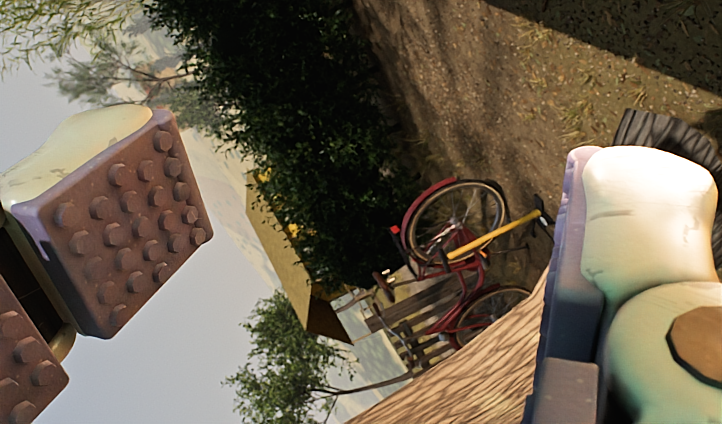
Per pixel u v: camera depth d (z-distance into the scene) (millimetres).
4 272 66
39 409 68
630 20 1931
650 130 1974
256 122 4580
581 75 2359
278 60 4686
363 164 5380
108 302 74
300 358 37757
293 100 4824
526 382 2023
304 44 4505
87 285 71
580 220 54
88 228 70
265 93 4855
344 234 5727
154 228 80
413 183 5486
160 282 83
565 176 63
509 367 2039
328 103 5052
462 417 2060
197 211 87
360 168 5387
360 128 5133
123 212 75
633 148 62
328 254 5727
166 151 80
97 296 73
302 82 4879
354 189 5610
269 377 38621
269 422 33368
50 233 65
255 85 4570
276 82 4464
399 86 4807
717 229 1984
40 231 65
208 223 90
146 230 78
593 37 2162
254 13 4446
